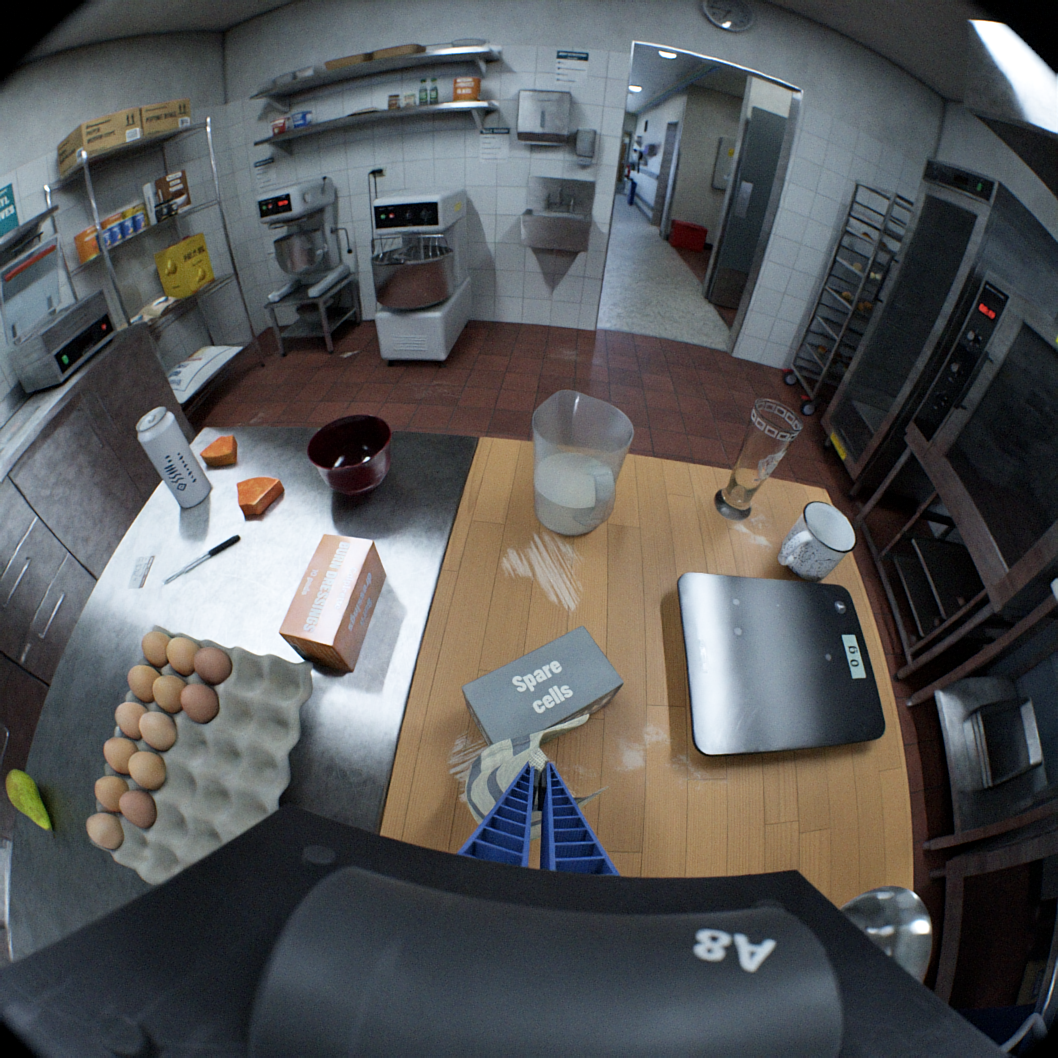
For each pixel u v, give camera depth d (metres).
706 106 3.459
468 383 2.293
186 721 0.346
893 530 1.819
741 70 1.188
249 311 2.595
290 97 1.396
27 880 0.157
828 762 0.382
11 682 0.698
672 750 0.399
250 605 0.471
